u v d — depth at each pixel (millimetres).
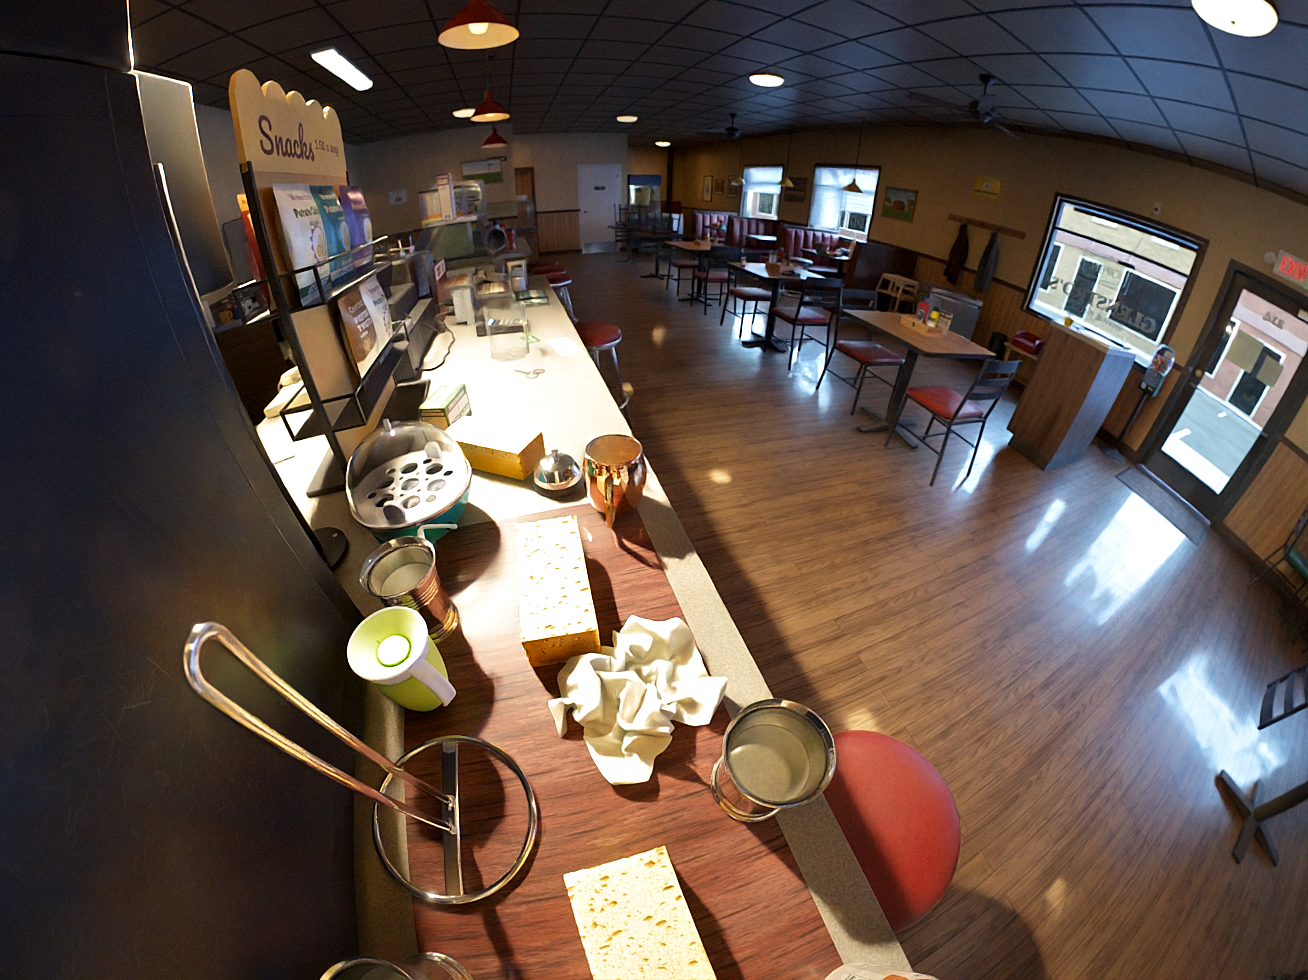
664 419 2724
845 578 1722
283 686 153
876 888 429
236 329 2269
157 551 157
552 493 661
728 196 8762
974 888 765
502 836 303
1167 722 986
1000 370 1784
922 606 1594
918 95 2113
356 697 365
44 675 69
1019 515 2067
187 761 137
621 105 4890
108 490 124
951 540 1903
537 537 519
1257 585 1453
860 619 1556
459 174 5990
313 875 195
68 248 80
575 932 245
